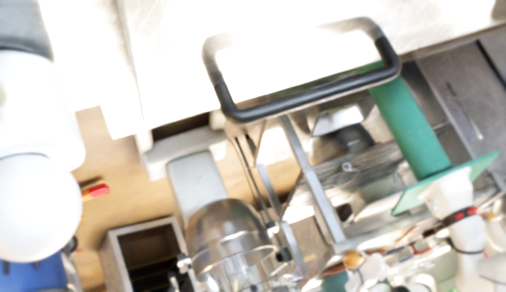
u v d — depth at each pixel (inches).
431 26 22.60
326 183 93.80
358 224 202.18
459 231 71.99
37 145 15.19
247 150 128.55
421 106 100.44
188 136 103.25
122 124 22.89
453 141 94.23
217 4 16.02
